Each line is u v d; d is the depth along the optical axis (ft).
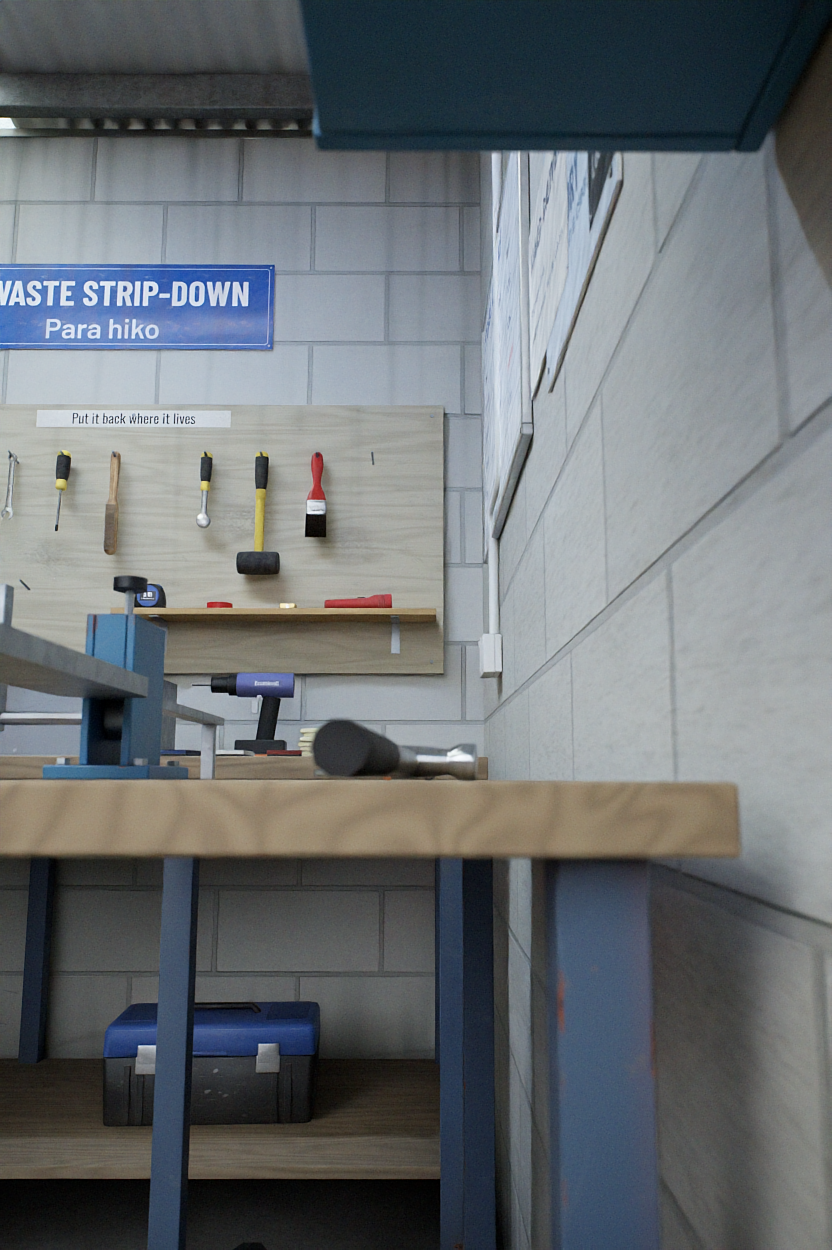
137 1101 5.871
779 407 1.384
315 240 8.481
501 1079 6.052
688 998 1.845
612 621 2.587
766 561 1.435
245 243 8.475
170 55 8.325
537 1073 4.205
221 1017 6.170
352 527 8.005
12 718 2.877
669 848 1.240
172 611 7.539
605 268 2.699
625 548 2.425
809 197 1.279
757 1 1.148
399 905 7.619
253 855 1.239
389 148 1.412
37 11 7.892
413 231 8.498
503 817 1.245
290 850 1.237
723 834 1.242
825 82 1.230
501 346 5.694
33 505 8.024
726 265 1.627
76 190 8.546
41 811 1.244
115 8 7.865
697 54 1.232
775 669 1.397
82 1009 7.491
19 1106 6.233
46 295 8.375
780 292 1.382
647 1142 1.278
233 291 8.386
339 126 1.369
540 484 4.156
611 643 2.599
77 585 7.922
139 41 8.164
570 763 3.304
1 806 1.245
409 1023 7.484
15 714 2.883
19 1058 7.180
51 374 8.283
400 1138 5.692
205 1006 6.270
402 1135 5.740
